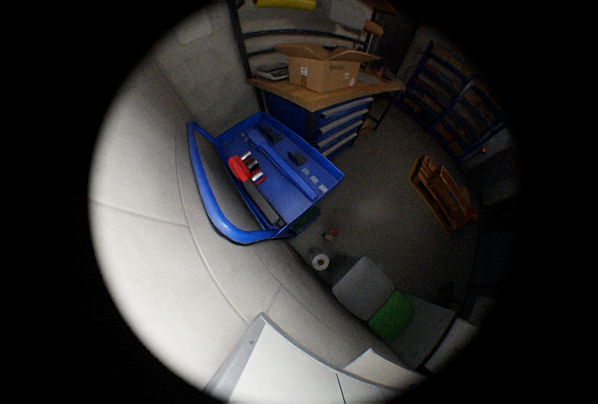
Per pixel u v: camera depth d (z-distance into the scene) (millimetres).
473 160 1325
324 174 397
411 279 912
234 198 495
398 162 1462
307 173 395
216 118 689
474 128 898
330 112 580
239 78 555
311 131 638
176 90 308
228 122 800
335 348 150
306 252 1037
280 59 593
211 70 375
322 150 978
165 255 68
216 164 546
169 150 162
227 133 413
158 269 51
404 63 1337
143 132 82
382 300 460
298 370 55
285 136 455
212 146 716
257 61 515
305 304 278
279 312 166
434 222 1154
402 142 1648
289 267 472
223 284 121
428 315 330
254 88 679
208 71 367
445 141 1727
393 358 197
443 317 234
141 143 77
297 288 343
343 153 1441
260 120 485
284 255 565
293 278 397
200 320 53
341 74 408
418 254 1013
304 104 440
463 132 1189
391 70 1360
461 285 746
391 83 713
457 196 967
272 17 243
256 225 531
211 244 162
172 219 106
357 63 383
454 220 1038
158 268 51
